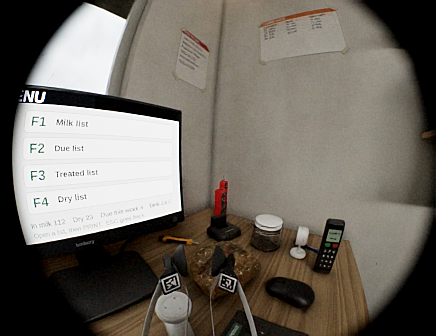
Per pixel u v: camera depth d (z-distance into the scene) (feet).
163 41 1.601
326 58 1.558
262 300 0.786
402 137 1.097
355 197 1.472
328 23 1.426
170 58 1.759
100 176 0.735
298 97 1.855
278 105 2.032
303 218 1.864
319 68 1.638
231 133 2.514
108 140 0.770
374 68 1.200
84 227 0.634
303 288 0.749
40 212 0.441
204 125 2.534
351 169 1.506
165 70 1.737
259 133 2.226
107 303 0.542
